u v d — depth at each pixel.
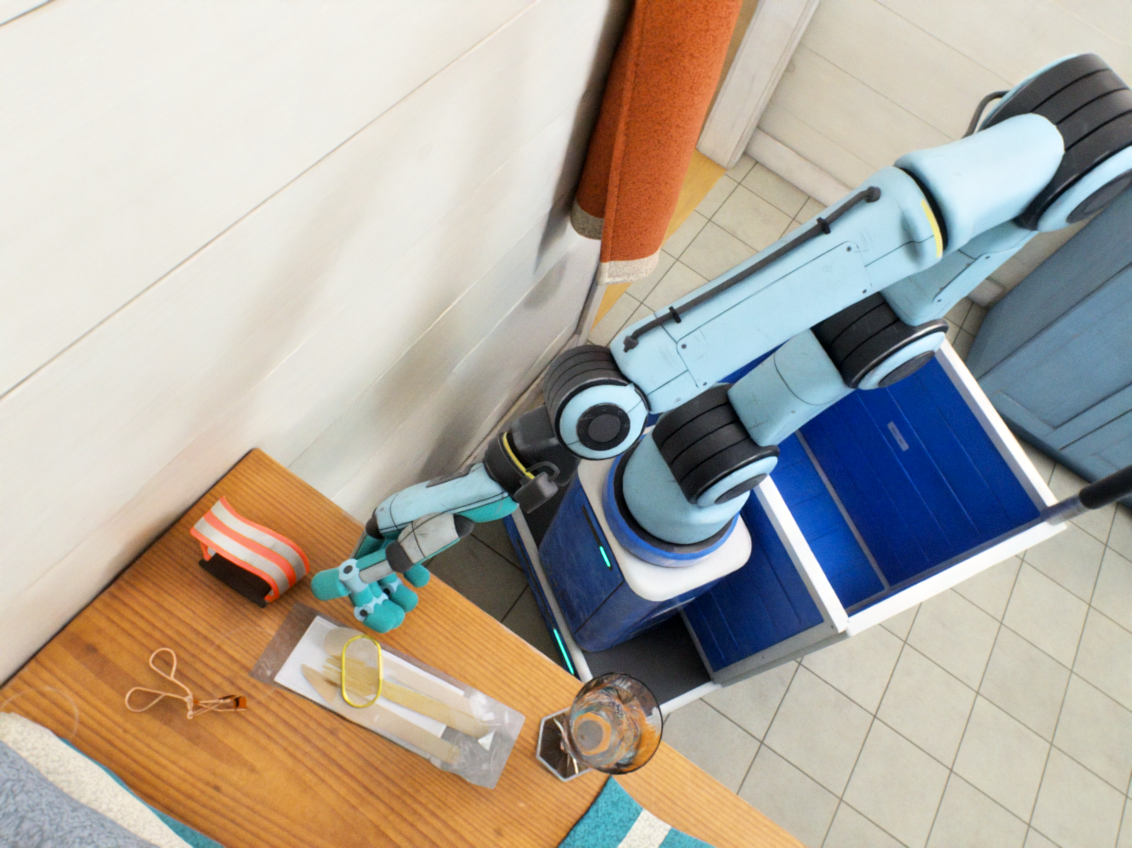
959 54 1.932
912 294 0.730
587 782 0.703
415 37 0.597
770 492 1.137
